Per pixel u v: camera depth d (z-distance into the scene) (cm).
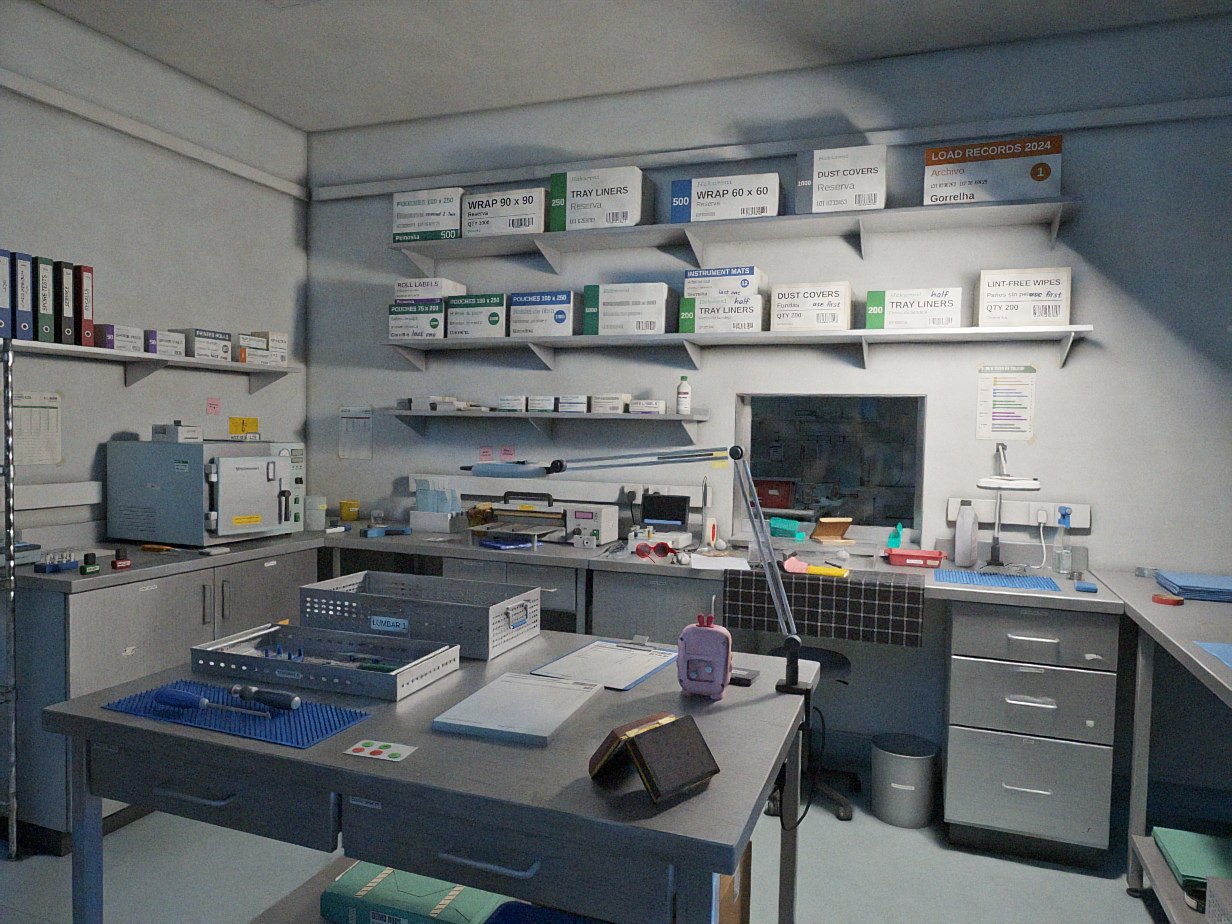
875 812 312.2
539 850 116.5
